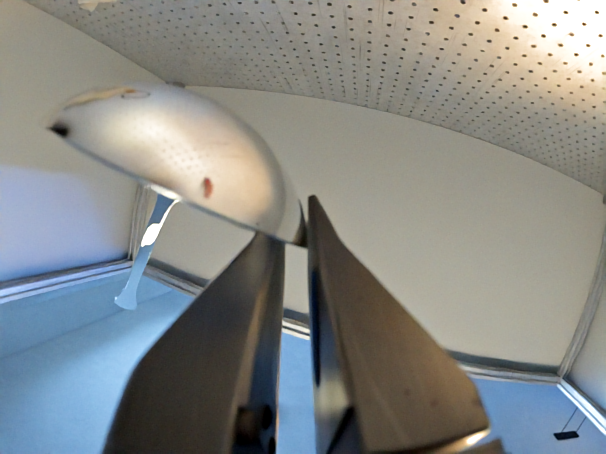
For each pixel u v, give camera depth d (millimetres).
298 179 629
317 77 500
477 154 544
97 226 576
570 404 1879
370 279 56
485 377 530
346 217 612
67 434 863
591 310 456
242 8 302
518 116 368
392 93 479
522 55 226
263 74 534
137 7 294
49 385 1104
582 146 333
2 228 312
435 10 223
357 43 343
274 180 58
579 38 142
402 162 582
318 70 465
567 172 474
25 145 329
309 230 81
